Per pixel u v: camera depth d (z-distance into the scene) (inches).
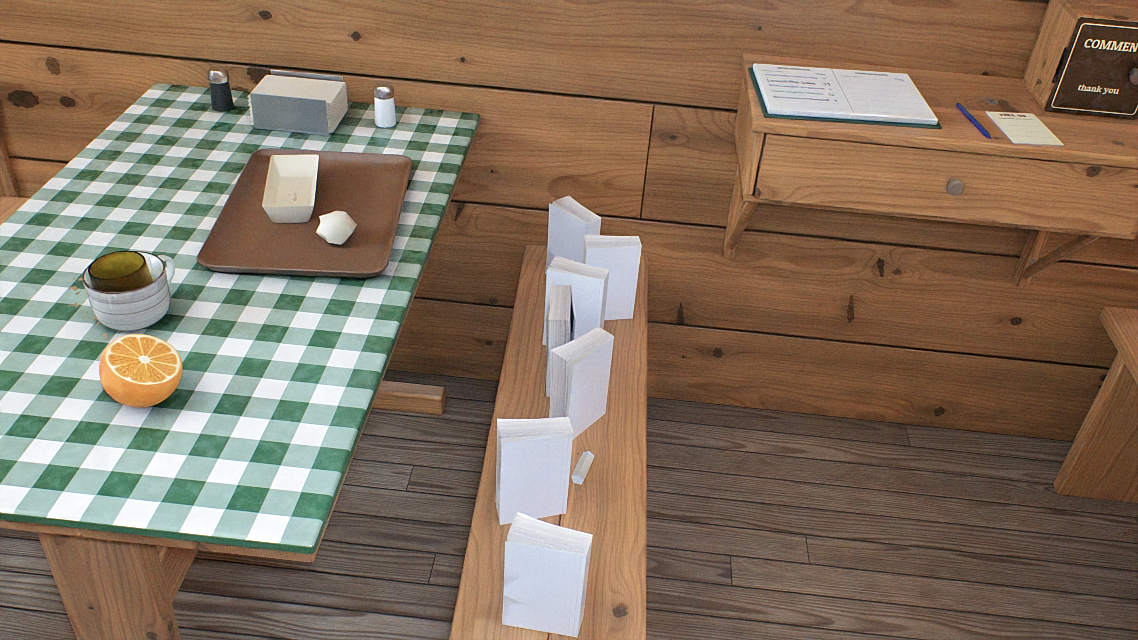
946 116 70.62
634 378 73.97
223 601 76.87
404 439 92.72
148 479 47.28
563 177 86.25
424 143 77.66
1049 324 90.73
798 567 83.24
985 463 95.10
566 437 58.63
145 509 45.76
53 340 55.23
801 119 68.44
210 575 78.78
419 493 87.32
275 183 69.74
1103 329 90.53
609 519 62.45
